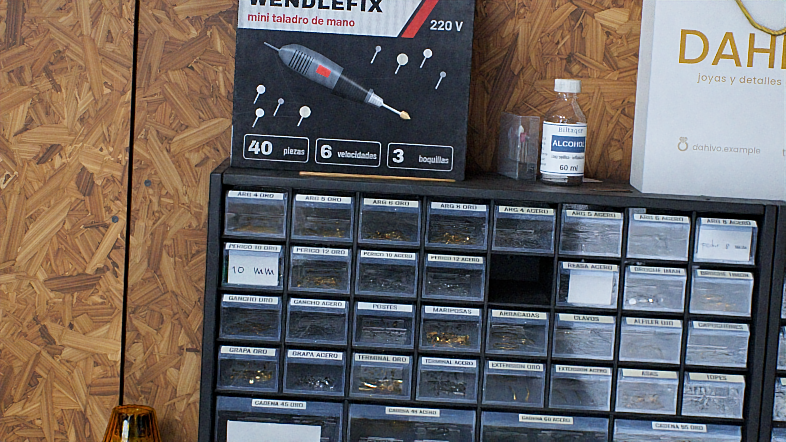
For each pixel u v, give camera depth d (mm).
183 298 1832
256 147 1698
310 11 1682
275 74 1690
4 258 1828
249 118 1695
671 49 1675
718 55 1675
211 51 1803
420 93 1687
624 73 1805
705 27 1672
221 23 1800
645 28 1739
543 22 1799
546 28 1800
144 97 1809
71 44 1803
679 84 1678
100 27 1801
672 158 1686
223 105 1810
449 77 1684
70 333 1837
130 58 1805
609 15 1798
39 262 1828
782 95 1680
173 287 1831
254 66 1689
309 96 1691
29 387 1843
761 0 1670
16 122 1812
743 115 1682
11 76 1807
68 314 1834
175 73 1806
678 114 1681
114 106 1810
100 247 1826
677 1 1670
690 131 1683
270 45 1687
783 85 1679
